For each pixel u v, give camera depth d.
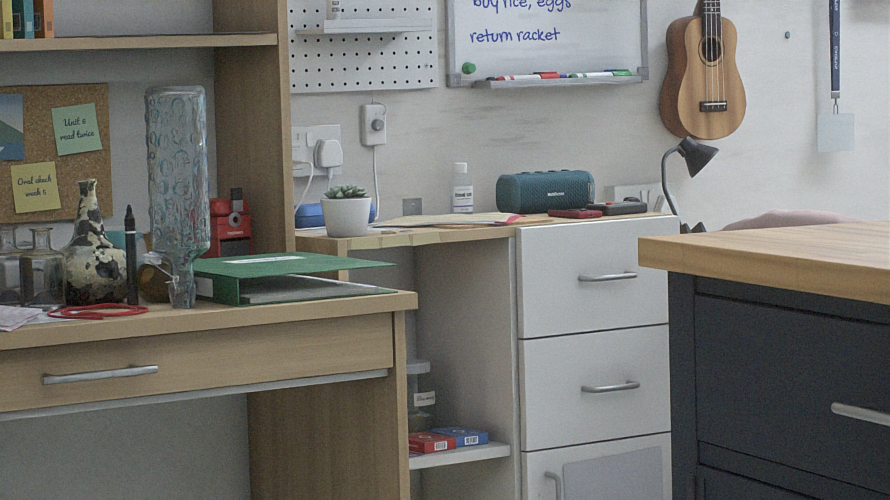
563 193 4.114
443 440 3.825
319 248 3.698
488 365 3.907
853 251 1.932
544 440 3.865
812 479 1.937
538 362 3.849
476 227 3.808
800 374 1.937
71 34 3.707
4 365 3.080
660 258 2.108
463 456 3.815
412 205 4.091
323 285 3.420
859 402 1.857
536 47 4.212
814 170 4.607
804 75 4.579
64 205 3.714
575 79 4.198
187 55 3.821
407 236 3.715
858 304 1.857
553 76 4.182
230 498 3.819
